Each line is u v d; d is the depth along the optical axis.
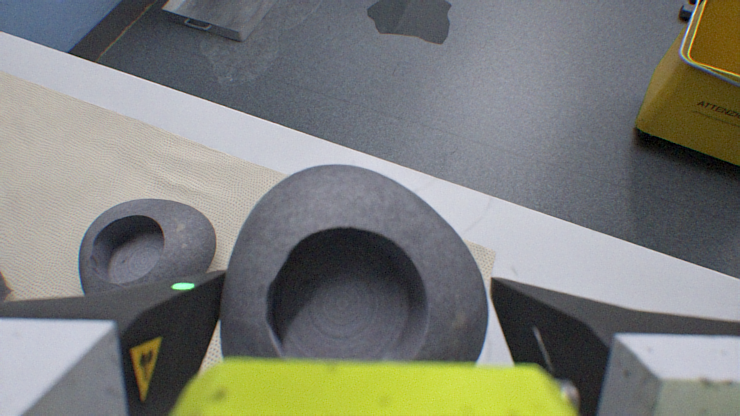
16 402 0.050
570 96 1.471
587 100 1.459
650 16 1.638
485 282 0.262
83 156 0.320
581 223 1.247
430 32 1.646
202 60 1.628
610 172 1.323
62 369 0.056
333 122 1.461
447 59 1.577
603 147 1.367
